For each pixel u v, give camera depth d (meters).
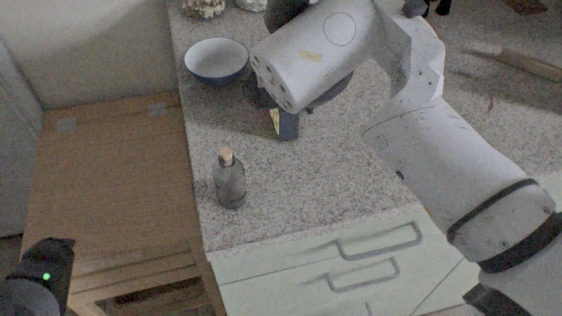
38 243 0.492
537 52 0.727
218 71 0.677
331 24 0.302
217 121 0.618
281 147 0.585
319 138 0.596
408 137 0.281
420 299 1.052
